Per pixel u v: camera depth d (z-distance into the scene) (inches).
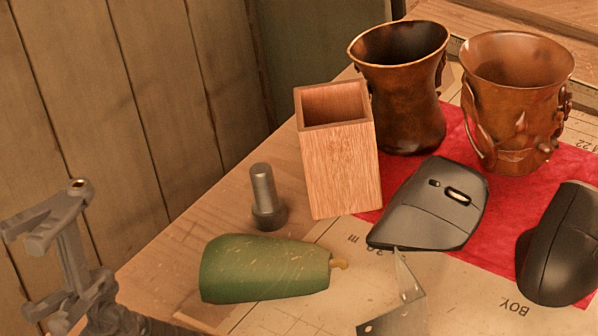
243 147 77.49
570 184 35.44
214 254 34.14
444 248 35.66
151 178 69.29
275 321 33.75
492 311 34.18
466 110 37.68
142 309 34.11
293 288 34.37
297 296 34.58
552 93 36.55
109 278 26.82
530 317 34.00
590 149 40.76
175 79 68.64
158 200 70.55
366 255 36.12
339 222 37.40
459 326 33.67
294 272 34.21
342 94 37.20
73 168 62.75
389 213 36.12
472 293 34.79
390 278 35.29
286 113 79.07
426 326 32.43
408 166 39.62
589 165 39.78
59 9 58.42
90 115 62.78
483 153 39.01
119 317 26.82
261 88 77.69
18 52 56.72
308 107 37.15
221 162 75.83
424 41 39.90
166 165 70.24
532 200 38.20
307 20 72.05
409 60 40.31
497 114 37.38
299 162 39.99
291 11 72.34
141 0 63.87
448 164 35.97
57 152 61.25
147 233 70.49
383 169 39.47
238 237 34.72
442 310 34.19
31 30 57.09
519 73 39.05
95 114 63.12
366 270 35.56
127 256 69.33
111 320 26.87
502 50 38.85
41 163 60.39
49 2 57.65
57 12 58.35
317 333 33.38
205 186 74.68
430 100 39.60
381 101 39.01
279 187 38.86
